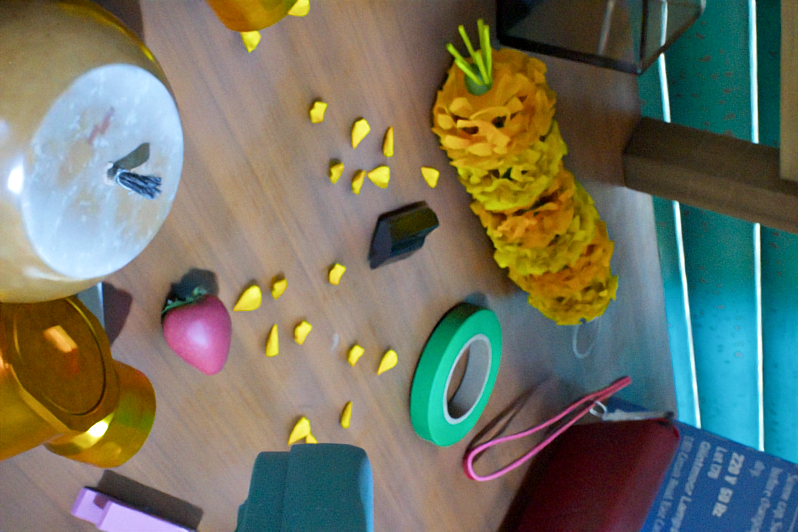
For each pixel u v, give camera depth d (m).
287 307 0.495
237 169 0.441
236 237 0.452
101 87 0.279
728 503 0.848
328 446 0.113
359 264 0.534
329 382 0.541
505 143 0.530
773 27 0.855
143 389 0.360
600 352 0.854
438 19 0.533
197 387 0.457
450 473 0.687
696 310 1.201
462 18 0.551
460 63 0.510
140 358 0.424
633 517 0.730
